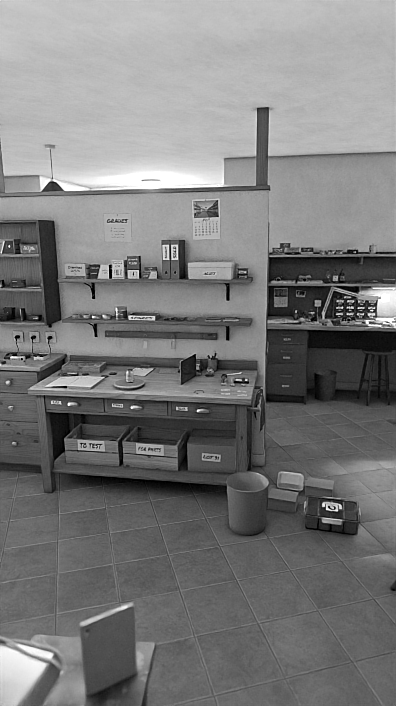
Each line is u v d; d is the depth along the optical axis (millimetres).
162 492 3496
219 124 3805
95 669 1514
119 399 3250
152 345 3823
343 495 3429
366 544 2882
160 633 2250
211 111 3409
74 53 2314
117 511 3259
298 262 5537
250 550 2839
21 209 3760
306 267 5534
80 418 3968
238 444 3171
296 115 3549
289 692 1952
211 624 2299
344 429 4597
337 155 5237
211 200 3501
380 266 5396
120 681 1568
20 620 2337
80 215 3691
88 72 2581
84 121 3659
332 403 5314
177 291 3693
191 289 3672
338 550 2830
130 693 1526
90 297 3823
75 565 2725
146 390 3246
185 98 3084
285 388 5272
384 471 3771
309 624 2293
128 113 3439
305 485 3407
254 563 2725
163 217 3588
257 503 2926
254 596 2475
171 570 2676
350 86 2874
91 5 1840
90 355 3933
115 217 3647
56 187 4598
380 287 5297
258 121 3343
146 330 3804
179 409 3192
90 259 3754
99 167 6035
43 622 2322
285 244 5386
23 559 2781
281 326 5107
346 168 5250
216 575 2632
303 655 2123
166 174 6773
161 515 3207
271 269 5605
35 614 2373
